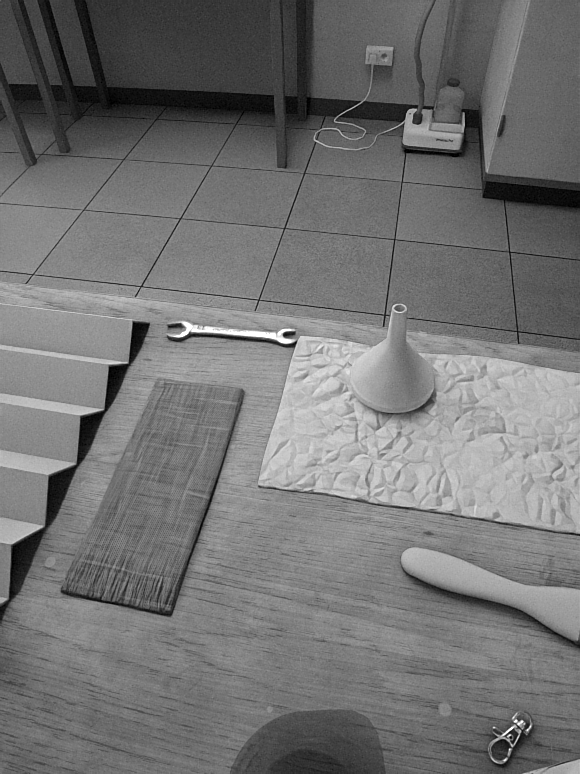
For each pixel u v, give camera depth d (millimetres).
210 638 384
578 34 1747
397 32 2502
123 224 2253
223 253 2111
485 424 496
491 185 2284
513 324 1835
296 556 422
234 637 384
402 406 495
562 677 362
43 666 372
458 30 2445
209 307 606
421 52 2546
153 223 2252
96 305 612
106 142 2728
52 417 475
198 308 605
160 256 2108
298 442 486
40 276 2046
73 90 2811
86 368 512
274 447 483
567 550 420
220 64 2766
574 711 348
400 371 487
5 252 2150
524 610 385
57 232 2229
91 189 2439
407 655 374
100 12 2672
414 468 468
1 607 398
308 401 515
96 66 2808
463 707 352
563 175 2115
